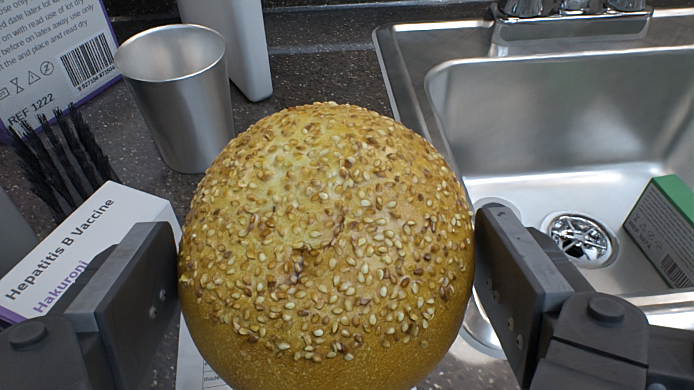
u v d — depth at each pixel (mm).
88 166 323
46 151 361
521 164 565
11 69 370
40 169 364
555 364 60
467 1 568
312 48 499
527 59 482
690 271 445
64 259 237
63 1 388
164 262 112
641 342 70
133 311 94
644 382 63
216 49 353
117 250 101
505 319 99
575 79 501
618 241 512
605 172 575
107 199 264
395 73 457
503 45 493
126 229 249
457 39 505
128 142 399
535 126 534
